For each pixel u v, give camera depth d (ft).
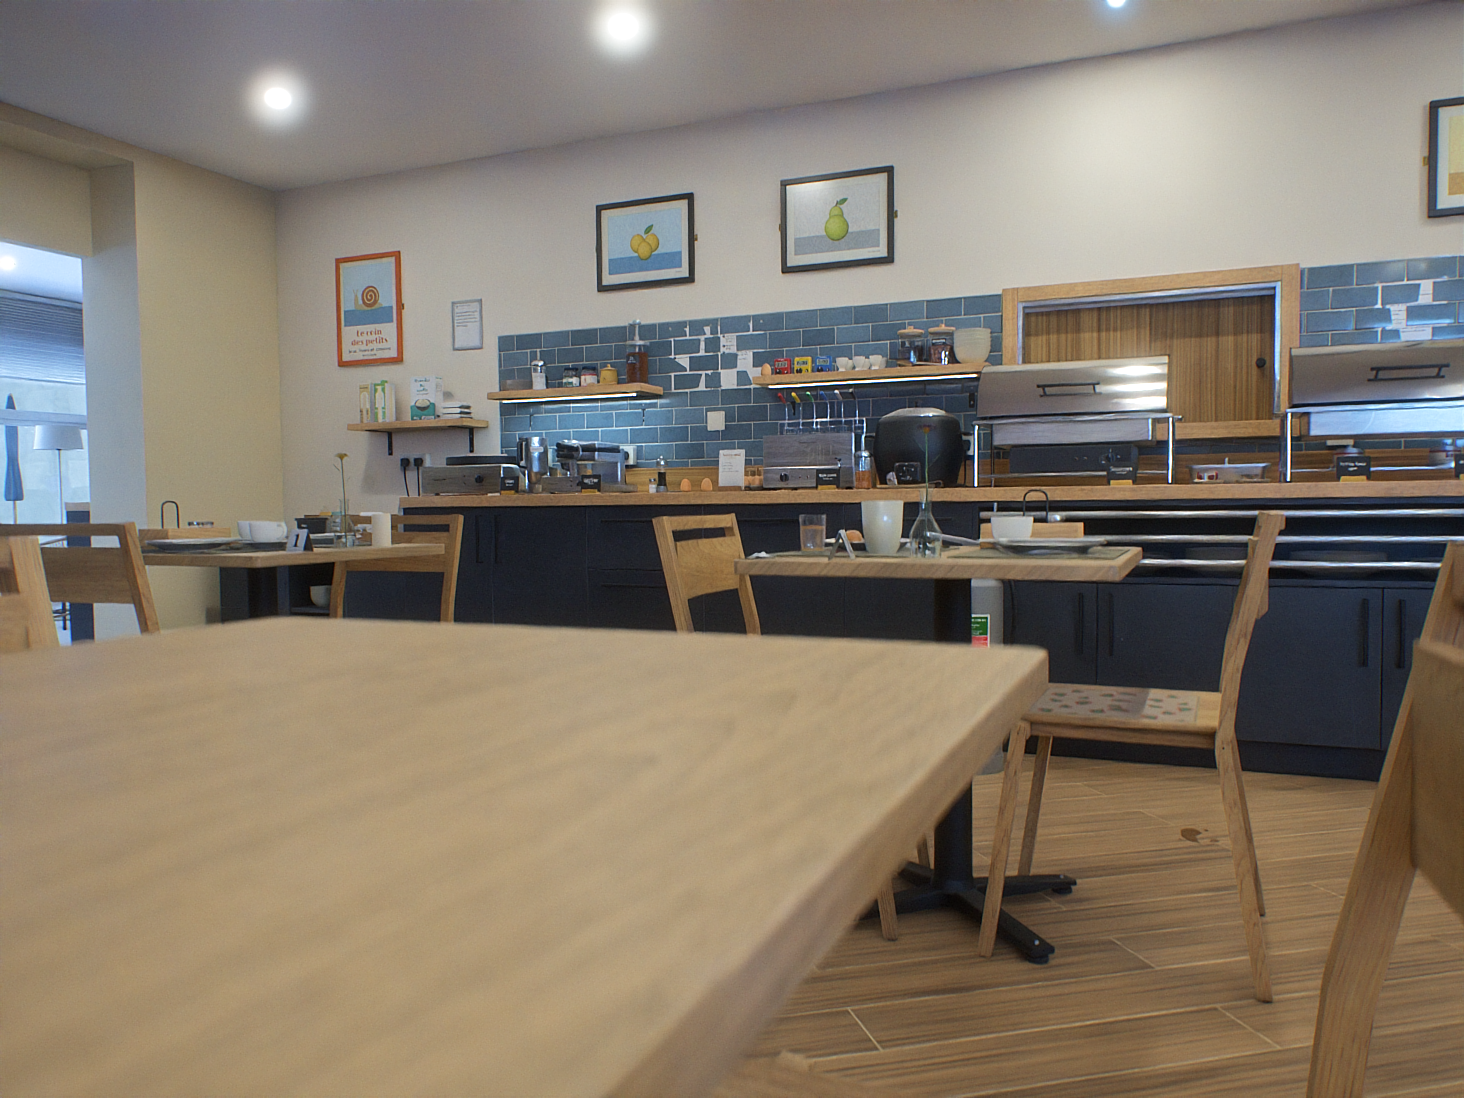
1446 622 2.013
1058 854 8.782
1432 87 12.342
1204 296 13.564
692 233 15.970
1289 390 11.607
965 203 14.458
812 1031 5.892
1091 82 13.770
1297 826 9.458
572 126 16.056
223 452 18.234
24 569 3.618
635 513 13.930
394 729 1.781
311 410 19.072
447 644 2.866
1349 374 11.021
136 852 1.158
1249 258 13.153
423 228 17.950
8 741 1.721
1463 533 12.209
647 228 16.285
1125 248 13.700
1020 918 7.450
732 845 1.159
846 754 1.570
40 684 2.281
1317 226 12.854
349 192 18.524
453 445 17.907
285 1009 0.792
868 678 2.241
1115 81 13.658
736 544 8.758
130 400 16.938
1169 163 13.456
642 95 14.867
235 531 18.473
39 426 27.813
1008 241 14.261
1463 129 12.211
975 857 8.731
